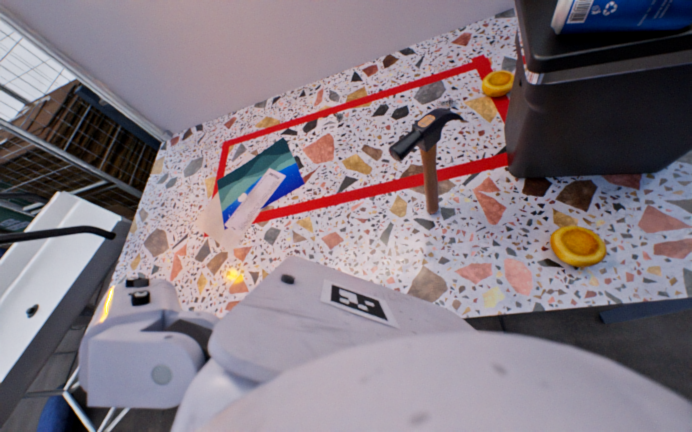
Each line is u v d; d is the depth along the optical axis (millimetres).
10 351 1000
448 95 727
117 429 1471
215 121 1078
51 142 1248
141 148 1677
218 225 804
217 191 877
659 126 383
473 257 523
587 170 500
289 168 809
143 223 937
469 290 500
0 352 1017
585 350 976
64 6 732
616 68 308
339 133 805
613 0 258
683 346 899
